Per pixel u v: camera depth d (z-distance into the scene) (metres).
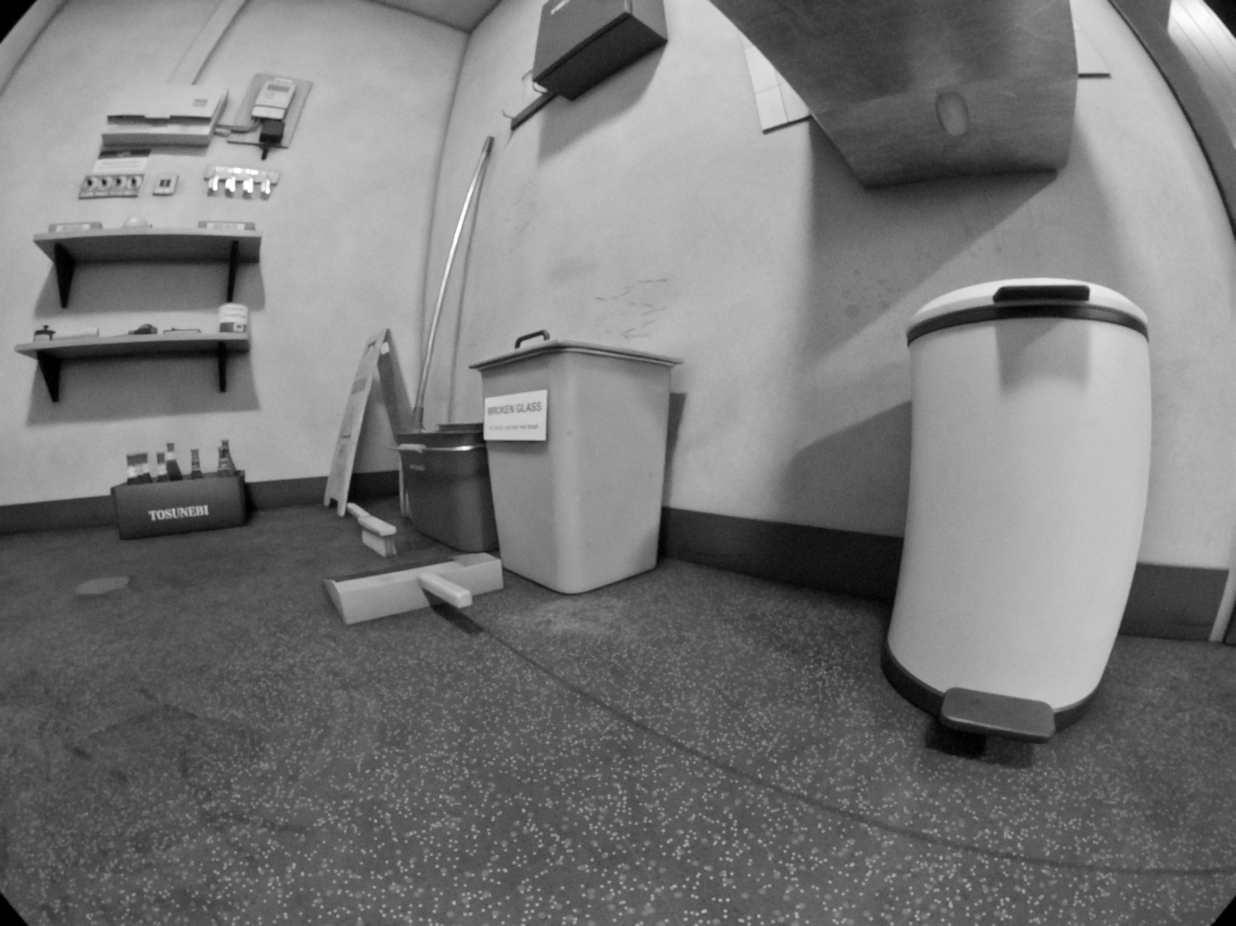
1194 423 0.207
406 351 1.553
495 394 0.663
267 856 0.123
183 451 0.978
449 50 1.367
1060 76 0.138
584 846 0.185
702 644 0.454
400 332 1.525
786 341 0.605
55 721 0.115
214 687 0.270
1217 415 0.179
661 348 0.772
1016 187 0.324
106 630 0.284
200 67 0.601
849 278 0.522
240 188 0.954
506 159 1.115
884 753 0.238
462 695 0.346
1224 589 0.161
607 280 0.852
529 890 0.149
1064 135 0.210
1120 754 0.130
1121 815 0.084
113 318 0.724
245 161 0.932
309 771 0.209
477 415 1.272
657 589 0.632
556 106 0.933
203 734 0.204
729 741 0.284
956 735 0.234
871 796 0.199
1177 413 0.225
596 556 0.623
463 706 0.328
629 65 0.737
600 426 0.599
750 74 0.543
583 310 0.909
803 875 0.148
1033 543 0.214
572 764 0.263
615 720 0.320
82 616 0.286
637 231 0.783
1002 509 0.234
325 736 0.253
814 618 0.498
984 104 0.228
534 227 1.020
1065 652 0.193
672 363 0.689
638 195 0.771
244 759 0.197
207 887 0.081
